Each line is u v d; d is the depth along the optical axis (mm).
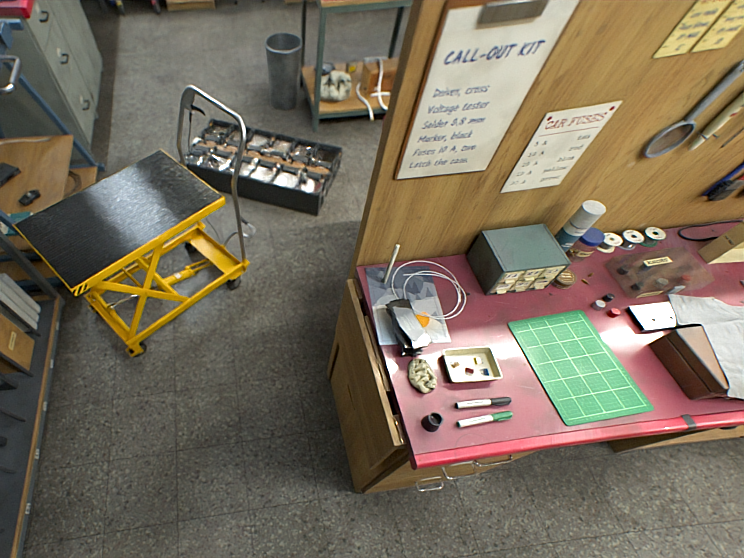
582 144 859
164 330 2008
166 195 1576
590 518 1584
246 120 2898
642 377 954
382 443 985
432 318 1034
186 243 2200
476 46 646
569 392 930
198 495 1620
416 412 909
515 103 744
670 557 1525
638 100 794
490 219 1031
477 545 1533
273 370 1899
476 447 869
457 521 1574
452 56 652
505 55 666
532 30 641
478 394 931
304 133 2822
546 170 907
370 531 1555
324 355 1939
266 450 1711
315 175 2374
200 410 1799
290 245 2293
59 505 1600
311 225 2372
